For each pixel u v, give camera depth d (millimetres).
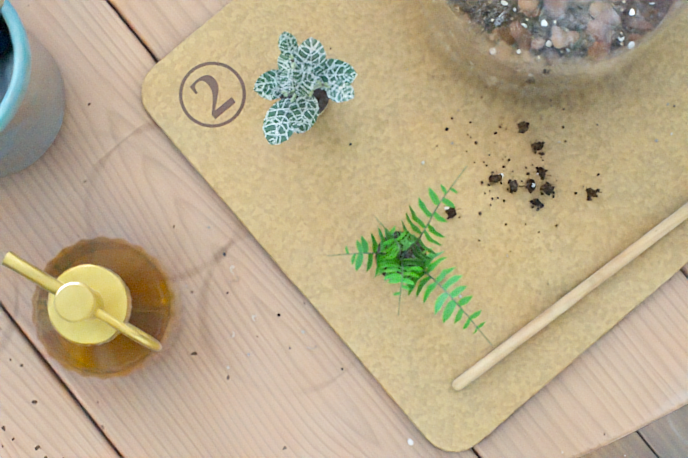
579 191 840
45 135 821
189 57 846
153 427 836
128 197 846
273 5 848
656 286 836
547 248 837
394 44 846
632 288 836
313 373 838
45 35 853
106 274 741
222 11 848
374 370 832
